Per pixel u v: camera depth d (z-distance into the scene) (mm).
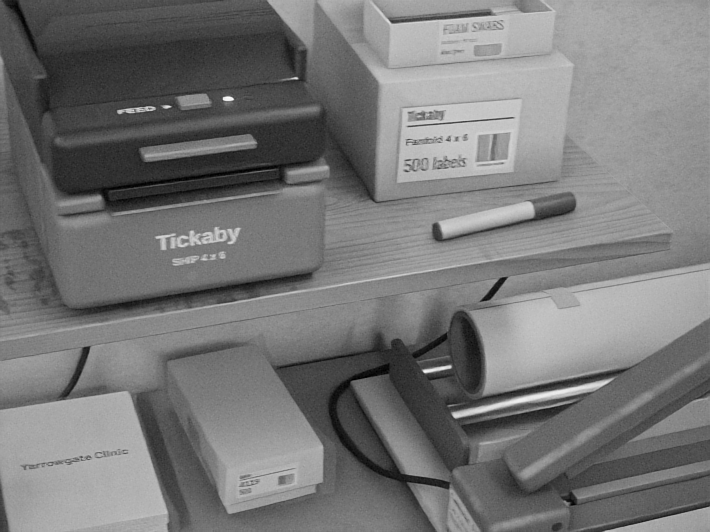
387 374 1553
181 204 1016
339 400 1543
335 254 1137
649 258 1726
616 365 1463
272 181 1047
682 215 1710
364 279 1106
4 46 1147
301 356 1618
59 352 1505
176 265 1045
